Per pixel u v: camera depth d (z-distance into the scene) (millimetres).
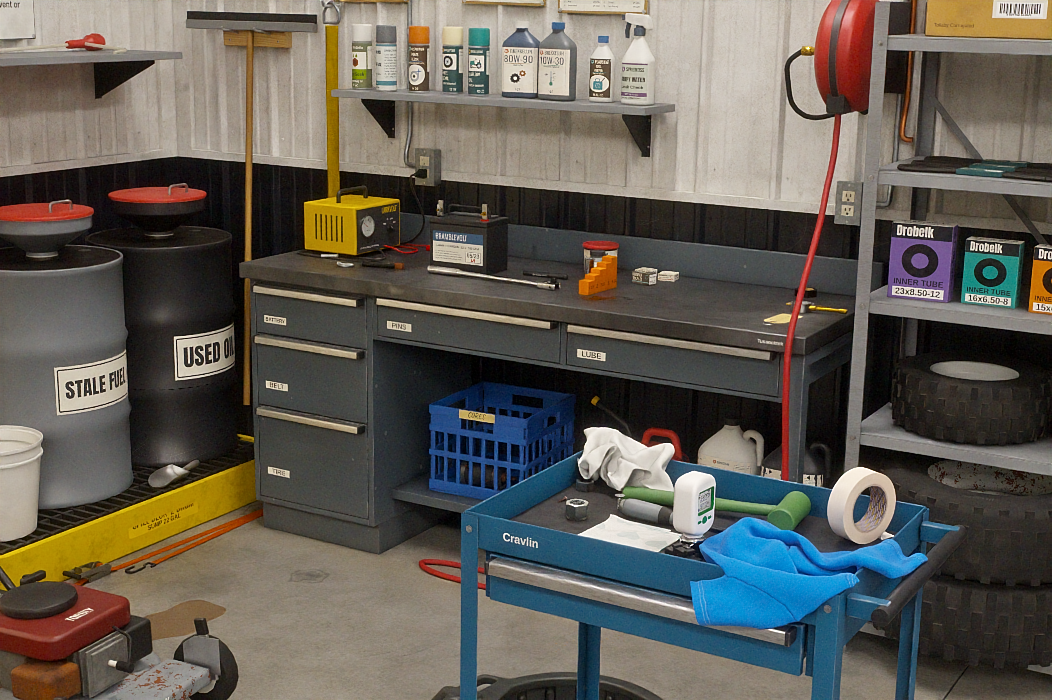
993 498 3595
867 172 3692
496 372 4906
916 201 4097
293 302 4546
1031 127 3917
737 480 2650
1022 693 3753
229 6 5202
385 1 4845
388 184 5005
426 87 4688
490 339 4209
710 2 4298
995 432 3707
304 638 4004
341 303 4417
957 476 3958
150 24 5258
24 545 4242
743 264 4370
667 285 4333
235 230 5382
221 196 5360
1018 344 4054
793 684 3782
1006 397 3689
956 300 3771
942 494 3635
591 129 4583
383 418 4521
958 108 4016
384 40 4670
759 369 3812
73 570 4342
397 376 4556
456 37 4610
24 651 3286
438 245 4485
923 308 3690
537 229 4699
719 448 4361
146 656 3580
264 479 4743
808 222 4289
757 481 2631
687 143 4431
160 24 5271
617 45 4486
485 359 4941
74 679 3281
